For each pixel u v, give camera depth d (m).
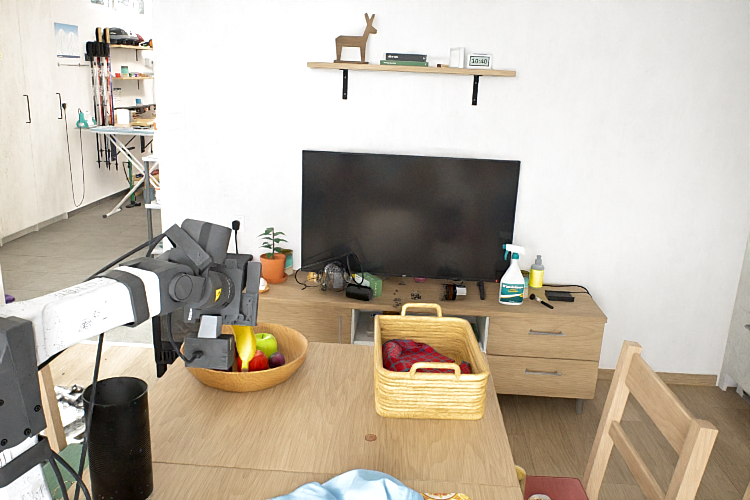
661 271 3.174
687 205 3.080
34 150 5.543
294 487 1.163
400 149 3.077
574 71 2.941
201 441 1.292
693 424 1.232
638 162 3.037
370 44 2.955
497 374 2.898
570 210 3.115
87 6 6.343
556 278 3.211
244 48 2.988
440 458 1.271
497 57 2.942
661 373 3.310
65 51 5.982
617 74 2.936
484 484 1.198
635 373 1.540
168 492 1.135
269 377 1.469
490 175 2.878
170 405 1.423
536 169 3.070
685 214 3.092
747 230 3.098
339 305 2.827
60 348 0.691
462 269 3.002
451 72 2.788
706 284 3.180
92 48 6.396
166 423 1.351
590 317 2.783
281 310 2.867
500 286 2.885
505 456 1.287
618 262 3.172
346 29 2.942
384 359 1.616
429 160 2.873
